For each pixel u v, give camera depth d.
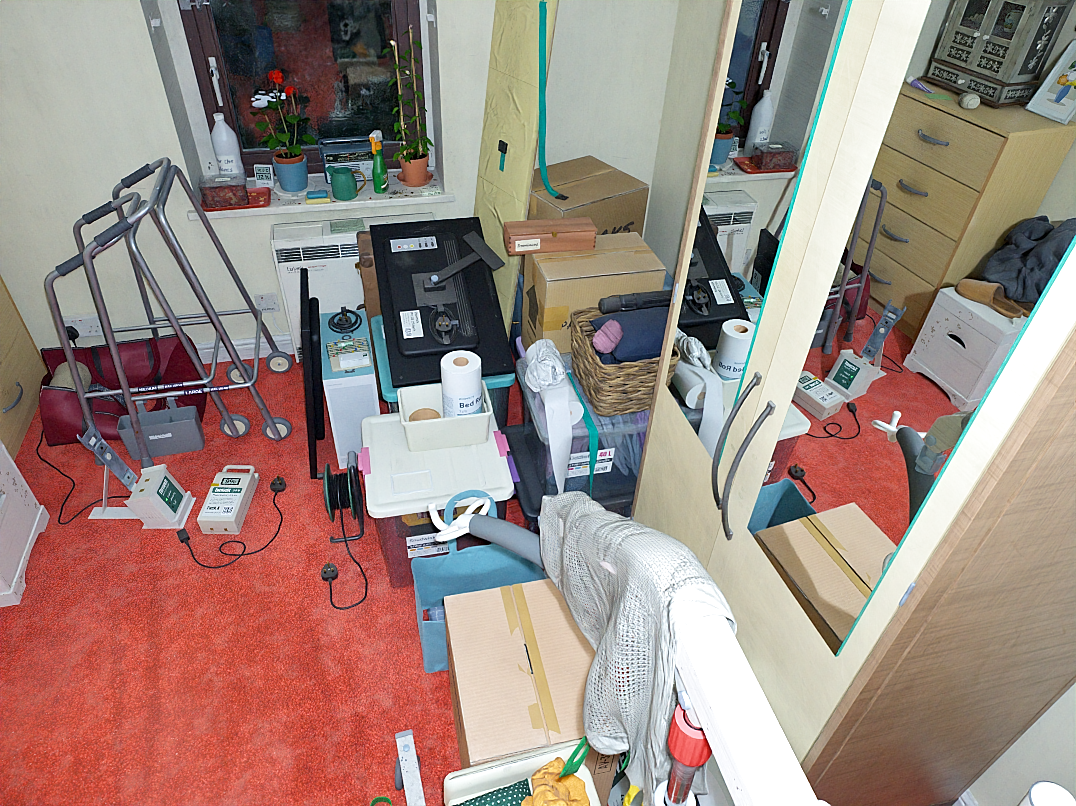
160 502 2.233
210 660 1.944
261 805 1.668
